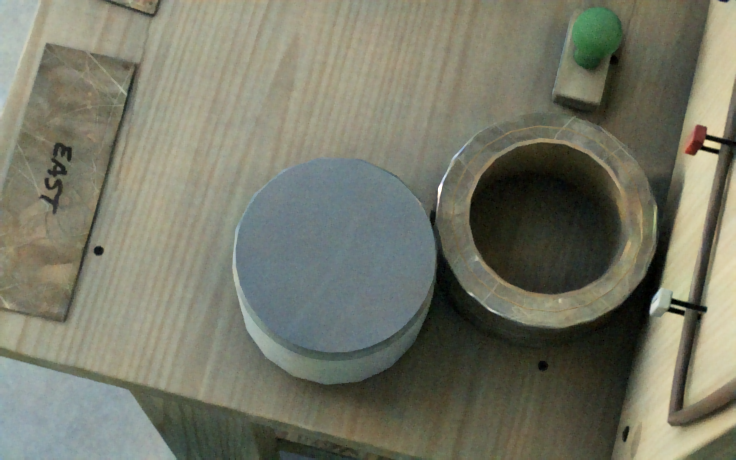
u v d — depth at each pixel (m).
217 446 1.310
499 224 0.821
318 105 0.834
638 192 0.775
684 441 0.606
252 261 0.732
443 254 0.764
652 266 0.817
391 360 0.776
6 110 0.827
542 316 0.757
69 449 1.656
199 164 0.823
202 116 0.830
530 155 0.799
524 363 0.802
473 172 0.775
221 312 0.803
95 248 0.809
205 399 0.792
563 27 0.851
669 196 0.815
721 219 0.648
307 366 0.756
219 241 0.813
